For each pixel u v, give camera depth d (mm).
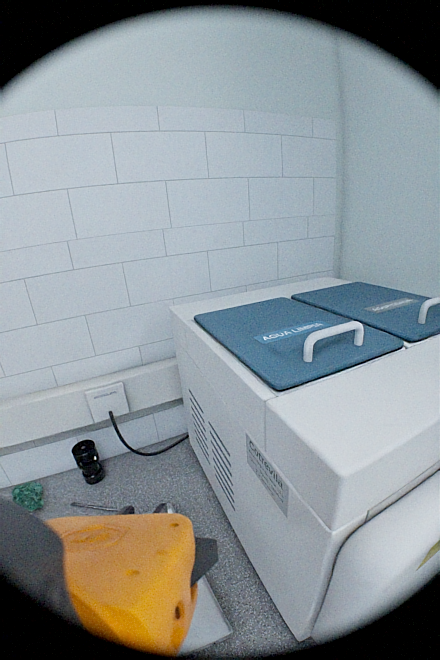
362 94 631
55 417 612
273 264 760
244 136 623
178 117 558
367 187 706
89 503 615
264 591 426
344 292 577
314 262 812
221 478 517
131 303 645
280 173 686
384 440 212
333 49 634
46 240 538
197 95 563
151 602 87
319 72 644
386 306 475
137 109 524
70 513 589
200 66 544
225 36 537
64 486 661
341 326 327
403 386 274
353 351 336
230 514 519
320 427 234
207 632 368
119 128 524
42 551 58
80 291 594
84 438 702
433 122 500
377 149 647
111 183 552
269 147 654
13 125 448
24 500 592
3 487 652
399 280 688
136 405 682
